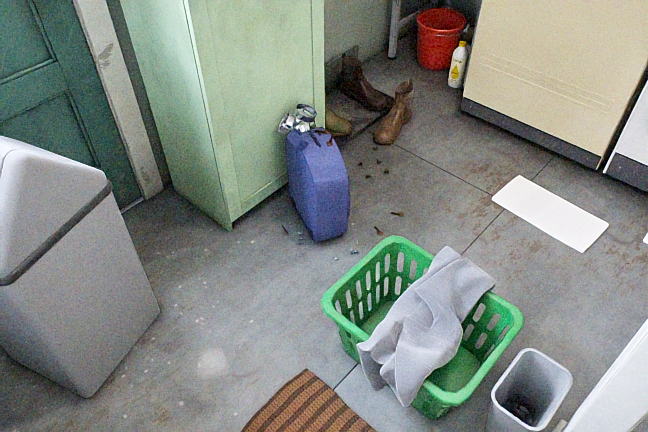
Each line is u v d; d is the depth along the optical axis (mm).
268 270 2018
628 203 2233
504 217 2188
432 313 1598
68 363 1520
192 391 1692
